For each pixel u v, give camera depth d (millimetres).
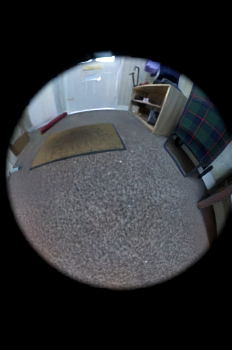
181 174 323
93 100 803
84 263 83
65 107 703
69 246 107
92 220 173
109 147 344
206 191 280
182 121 237
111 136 405
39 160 239
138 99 591
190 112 166
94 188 228
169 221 189
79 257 93
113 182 250
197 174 360
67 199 190
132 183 257
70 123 537
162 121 434
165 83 180
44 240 79
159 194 245
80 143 336
